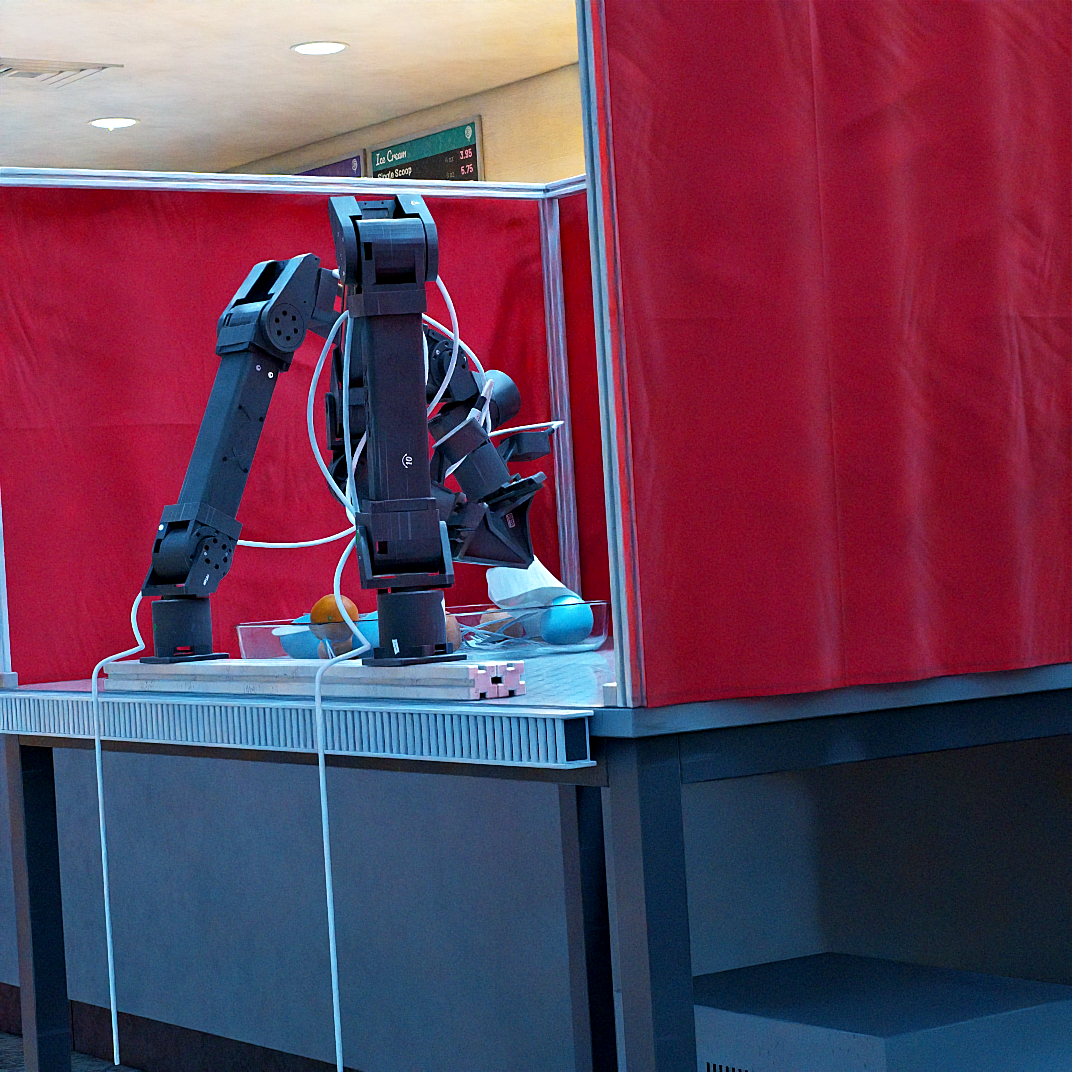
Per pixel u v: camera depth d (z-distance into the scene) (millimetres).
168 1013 4982
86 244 3229
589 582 3588
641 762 2103
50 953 3098
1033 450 2328
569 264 3589
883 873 3355
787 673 2144
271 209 3369
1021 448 2312
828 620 2176
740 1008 2622
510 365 3575
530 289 3601
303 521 3378
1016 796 3159
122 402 3240
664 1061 2106
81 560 3216
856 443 2209
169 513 2822
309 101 12339
